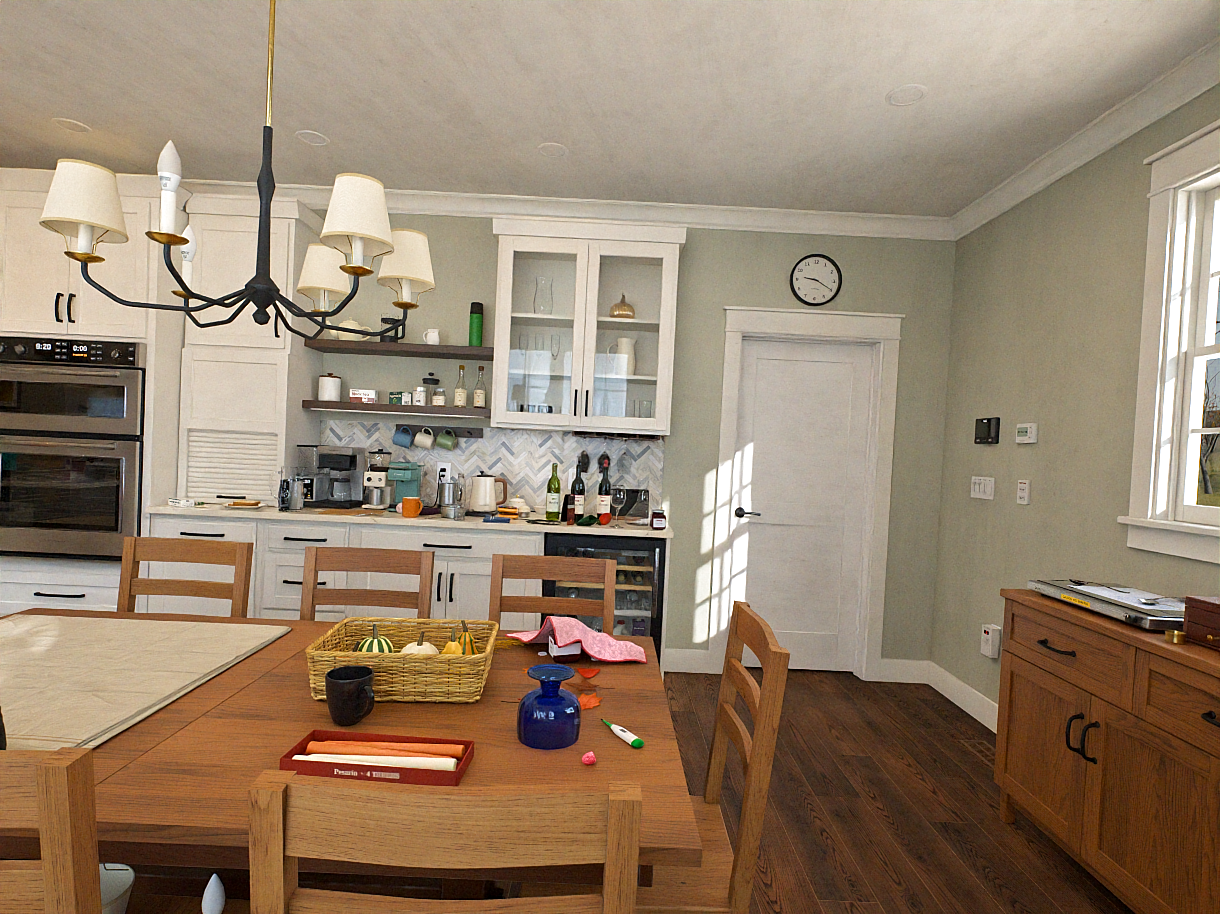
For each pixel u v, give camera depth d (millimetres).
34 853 962
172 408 3370
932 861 2143
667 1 2060
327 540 3224
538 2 2093
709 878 1308
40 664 1445
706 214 3780
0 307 3193
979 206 3499
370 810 669
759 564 3985
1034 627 2259
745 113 2712
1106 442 2595
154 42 2413
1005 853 2207
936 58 2283
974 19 2074
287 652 1631
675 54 2332
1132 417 2472
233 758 1091
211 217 3415
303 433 3627
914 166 3122
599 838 687
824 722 3230
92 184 1202
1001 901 1962
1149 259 2407
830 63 2341
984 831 2334
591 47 2315
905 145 2919
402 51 2394
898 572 3873
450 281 3823
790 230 3811
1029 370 3095
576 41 2285
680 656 3866
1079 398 2756
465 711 1327
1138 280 2475
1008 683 2374
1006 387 3269
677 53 2326
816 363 3957
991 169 3114
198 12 2226
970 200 3490
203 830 901
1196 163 2228
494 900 705
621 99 2650
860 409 3954
